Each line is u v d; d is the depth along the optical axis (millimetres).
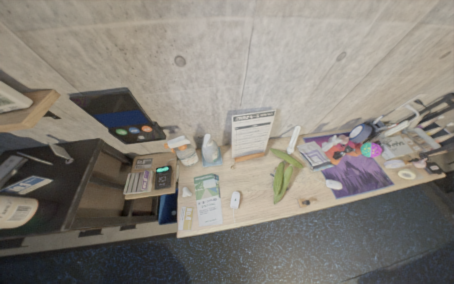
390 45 333
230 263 919
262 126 524
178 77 330
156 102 387
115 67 281
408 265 896
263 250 964
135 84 326
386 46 334
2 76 249
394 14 267
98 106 338
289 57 328
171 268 895
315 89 444
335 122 684
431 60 398
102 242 964
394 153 630
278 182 521
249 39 279
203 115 473
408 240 986
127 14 211
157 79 325
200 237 1007
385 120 772
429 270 874
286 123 613
